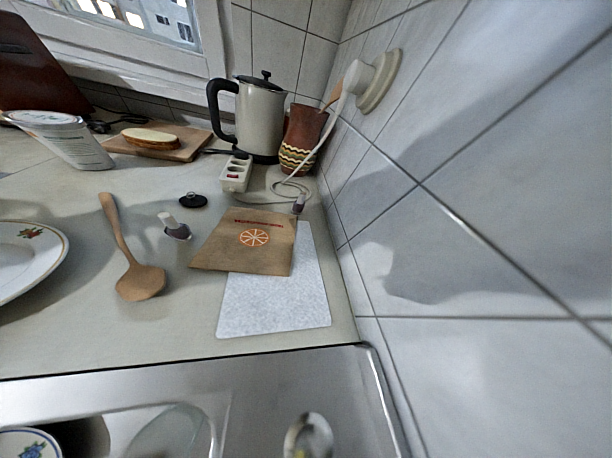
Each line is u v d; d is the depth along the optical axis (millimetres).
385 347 171
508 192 96
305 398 161
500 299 94
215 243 258
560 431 72
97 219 248
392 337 164
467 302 109
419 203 152
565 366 72
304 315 214
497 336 94
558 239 78
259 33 430
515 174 94
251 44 447
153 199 303
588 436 66
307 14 406
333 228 340
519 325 86
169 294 198
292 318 208
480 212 108
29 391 129
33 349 144
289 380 167
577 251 73
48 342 149
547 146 84
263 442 136
